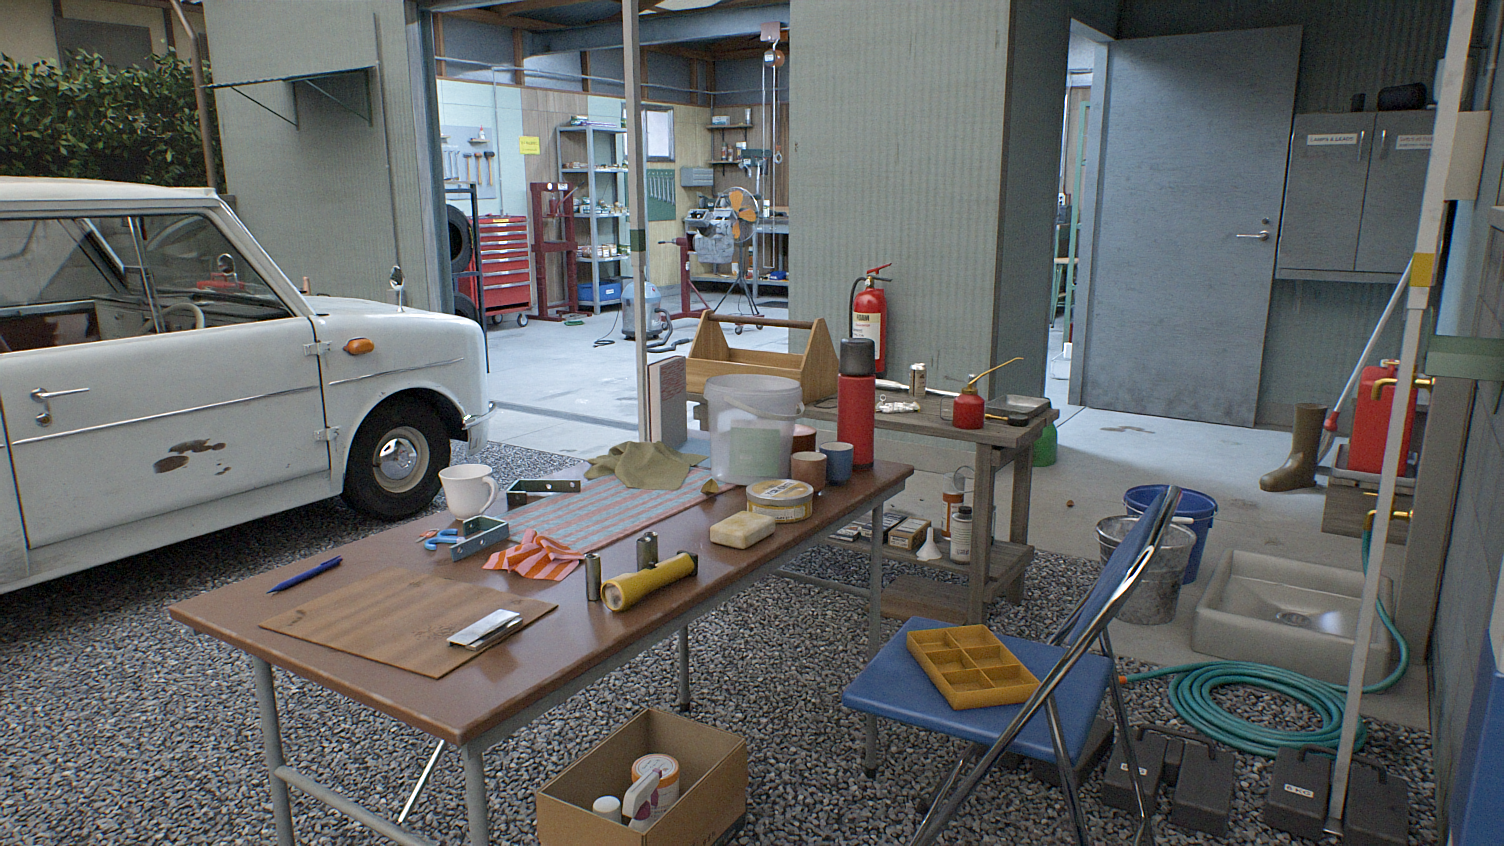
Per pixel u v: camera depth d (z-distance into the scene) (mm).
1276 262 5056
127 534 2887
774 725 2352
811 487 1721
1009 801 2052
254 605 1352
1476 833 258
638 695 2484
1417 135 4384
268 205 6730
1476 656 1772
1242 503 3937
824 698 2468
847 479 1873
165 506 2947
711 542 1584
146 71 7607
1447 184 3339
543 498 1808
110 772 2161
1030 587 3147
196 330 2990
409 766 2191
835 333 4505
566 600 1365
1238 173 4927
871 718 2098
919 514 3821
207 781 2131
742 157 11236
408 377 3630
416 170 5838
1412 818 1993
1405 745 2260
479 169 8669
